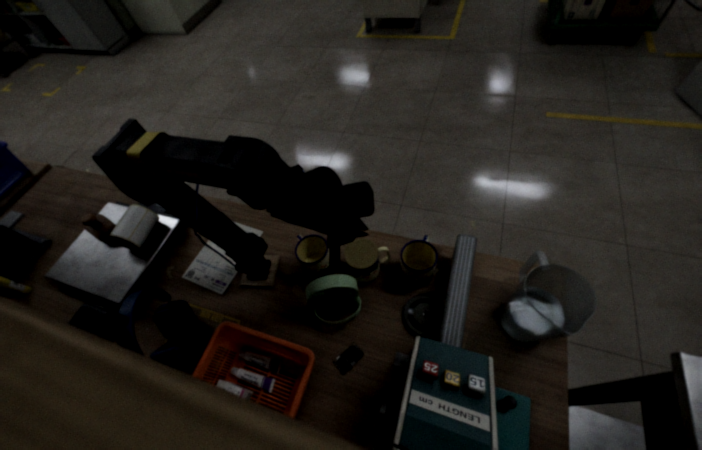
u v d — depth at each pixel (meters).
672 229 1.590
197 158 0.406
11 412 0.068
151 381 0.067
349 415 0.612
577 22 2.351
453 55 2.687
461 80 2.488
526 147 2.020
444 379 0.459
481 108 2.279
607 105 2.114
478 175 1.956
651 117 2.002
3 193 1.149
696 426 0.558
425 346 0.524
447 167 2.027
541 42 2.603
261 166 0.390
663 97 2.079
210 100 2.867
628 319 1.400
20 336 0.078
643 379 0.714
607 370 1.309
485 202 1.841
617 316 1.413
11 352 0.076
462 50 2.708
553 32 2.484
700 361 0.609
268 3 3.852
